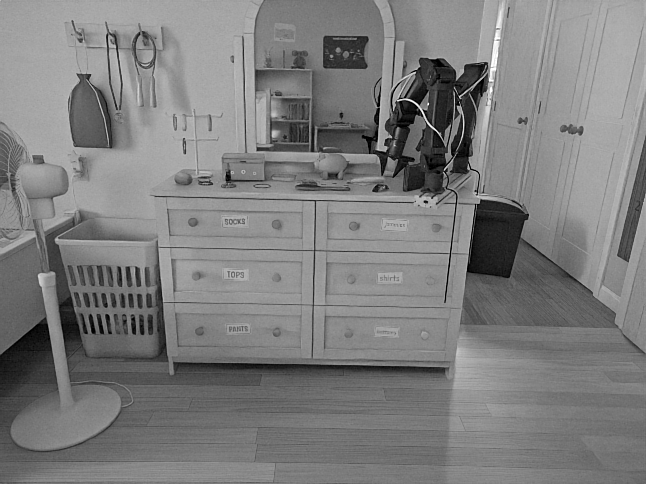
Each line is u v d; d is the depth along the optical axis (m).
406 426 1.773
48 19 2.017
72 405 1.758
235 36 1.991
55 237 2.075
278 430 1.734
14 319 1.814
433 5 2.011
